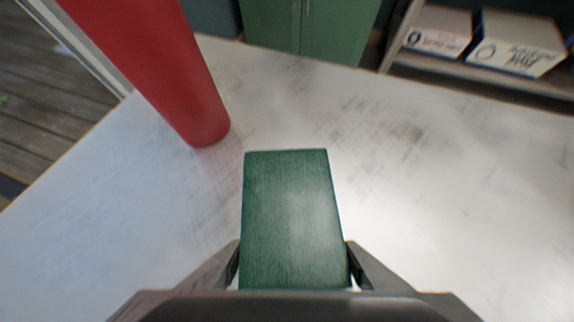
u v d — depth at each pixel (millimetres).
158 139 197
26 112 1182
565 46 953
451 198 167
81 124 1137
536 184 174
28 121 1148
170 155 188
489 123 208
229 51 271
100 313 128
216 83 238
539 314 128
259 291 60
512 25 963
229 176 177
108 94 1260
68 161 184
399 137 199
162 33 103
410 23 856
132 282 136
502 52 921
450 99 226
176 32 109
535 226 156
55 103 1219
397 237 151
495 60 956
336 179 176
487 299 132
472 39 1013
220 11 1129
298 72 249
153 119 210
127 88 766
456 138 198
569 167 182
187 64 124
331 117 212
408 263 143
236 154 188
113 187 171
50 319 126
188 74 128
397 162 184
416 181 175
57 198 166
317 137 199
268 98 226
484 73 994
